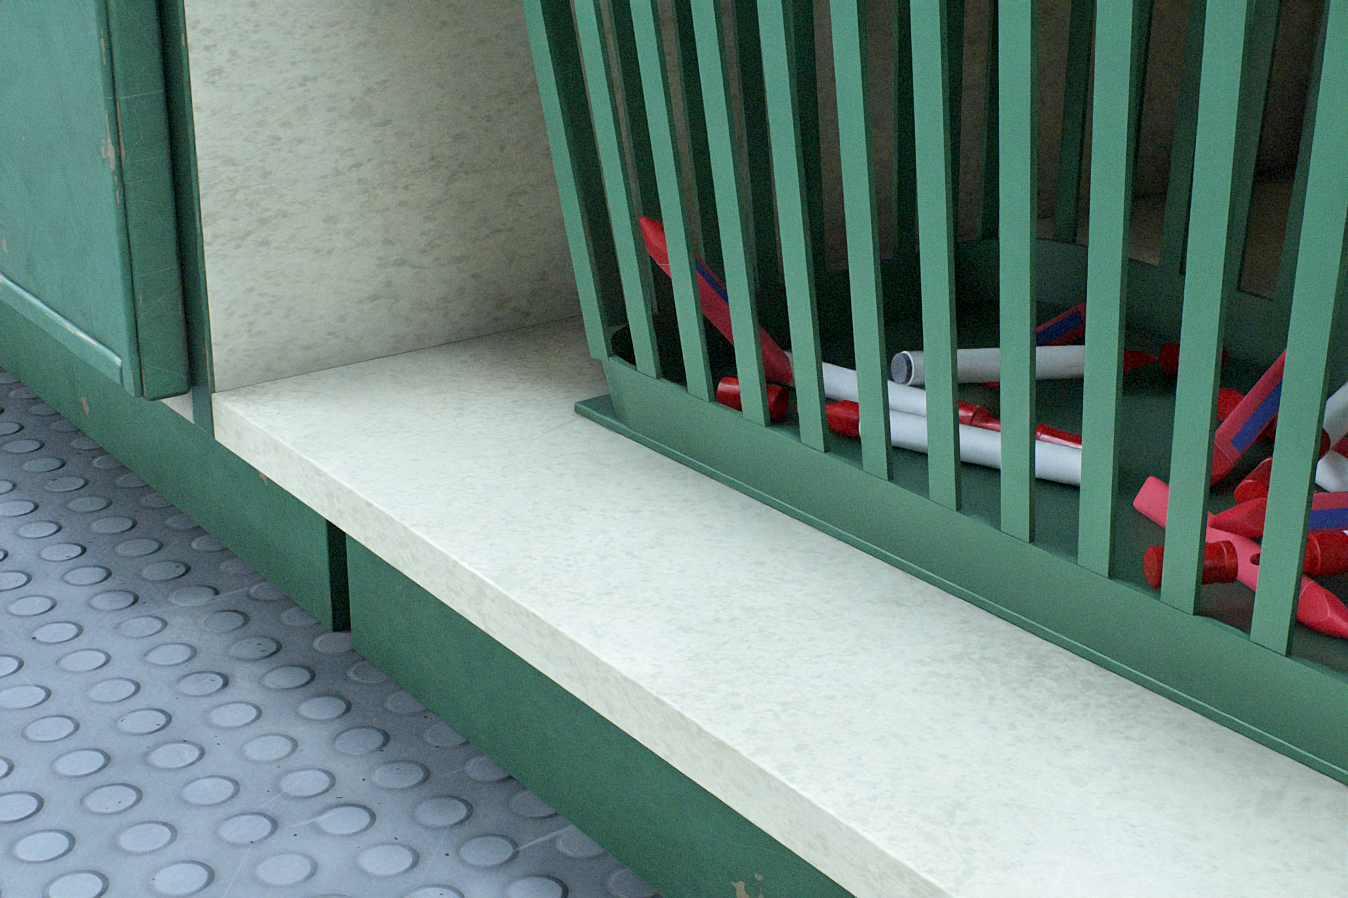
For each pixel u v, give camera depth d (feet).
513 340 2.478
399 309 2.405
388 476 2.058
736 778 1.560
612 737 2.032
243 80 2.191
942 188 1.632
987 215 2.608
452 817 2.156
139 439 2.998
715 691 1.636
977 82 2.894
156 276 2.239
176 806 2.168
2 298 2.604
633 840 2.042
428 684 2.360
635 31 1.894
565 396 2.291
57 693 2.401
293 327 2.324
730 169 1.852
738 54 2.298
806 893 1.807
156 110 2.180
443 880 2.044
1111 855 1.417
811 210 2.409
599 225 2.210
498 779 2.230
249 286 2.272
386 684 2.434
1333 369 2.313
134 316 2.246
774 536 1.930
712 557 1.882
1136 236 2.978
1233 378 2.344
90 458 3.108
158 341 2.265
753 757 1.538
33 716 2.348
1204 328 1.462
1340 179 1.323
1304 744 1.531
